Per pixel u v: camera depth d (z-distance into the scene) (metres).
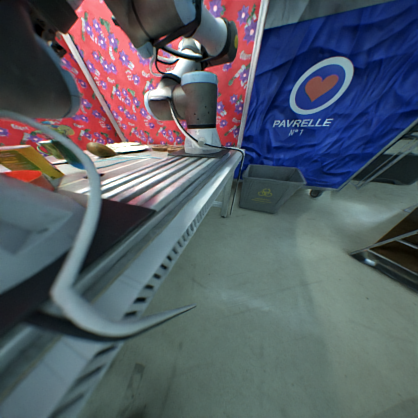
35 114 0.114
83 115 0.667
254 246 0.898
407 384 0.419
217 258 0.827
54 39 0.231
